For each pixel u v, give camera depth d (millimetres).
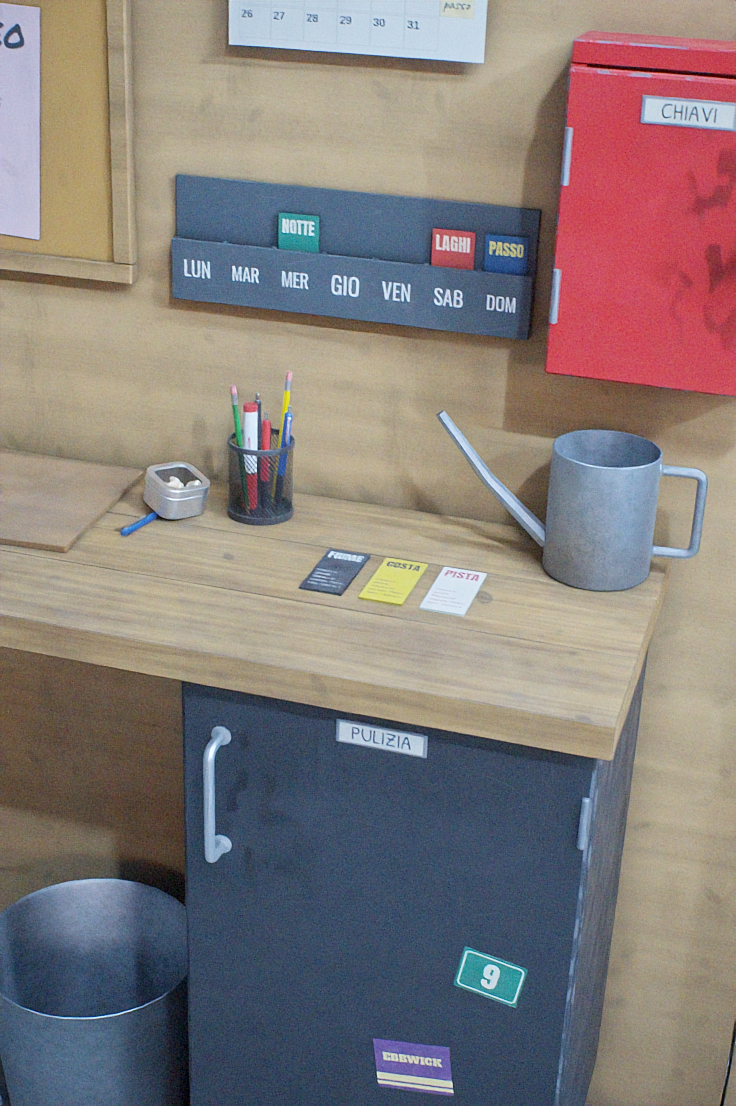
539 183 1790
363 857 1707
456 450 1950
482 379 1904
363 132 1828
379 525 1942
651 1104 2261
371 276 1872
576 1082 1955
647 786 2056
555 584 1810
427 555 1867
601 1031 2235
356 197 1855
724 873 2073
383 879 1710
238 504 1979
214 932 1813
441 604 1744
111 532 1896
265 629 1683
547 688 1587
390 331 1915
